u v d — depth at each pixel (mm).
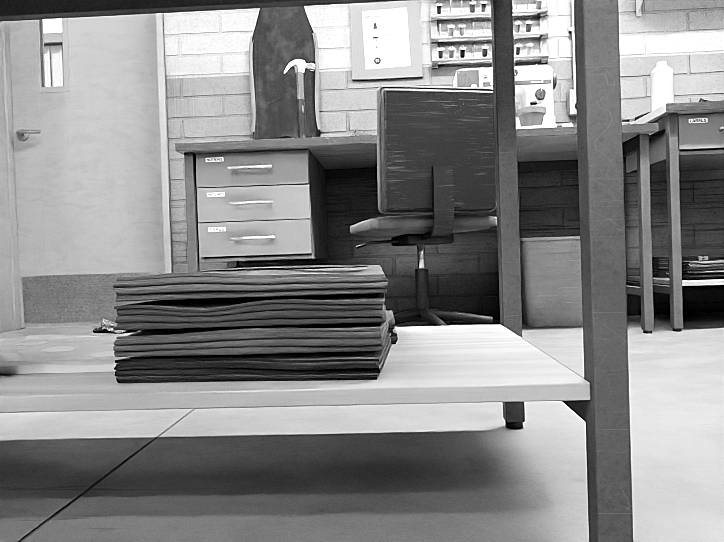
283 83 3049
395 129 2122
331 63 3106
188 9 1200
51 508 856
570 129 2362
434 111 2145
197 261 2477
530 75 2600
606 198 625
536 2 3055
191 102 3141
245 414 1343
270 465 1005
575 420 1211
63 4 1197
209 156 2474
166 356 729
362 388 650
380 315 693
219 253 2478
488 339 981
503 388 642
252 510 826
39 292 3348
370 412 1325
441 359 809
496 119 1162
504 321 1163
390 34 3075
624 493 628
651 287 2389
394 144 2126
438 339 1000
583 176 640
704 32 3024
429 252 3096
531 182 3068
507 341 952
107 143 3321
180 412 1380
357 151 2574
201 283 699
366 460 1014
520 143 2510
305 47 3049
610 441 628
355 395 650
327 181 3115
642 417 1217
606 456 629
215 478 953
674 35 3029
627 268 3052
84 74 3322
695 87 3026
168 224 3141
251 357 708
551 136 2379
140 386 695
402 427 1201
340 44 3102
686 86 3028
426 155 2153
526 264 2687
